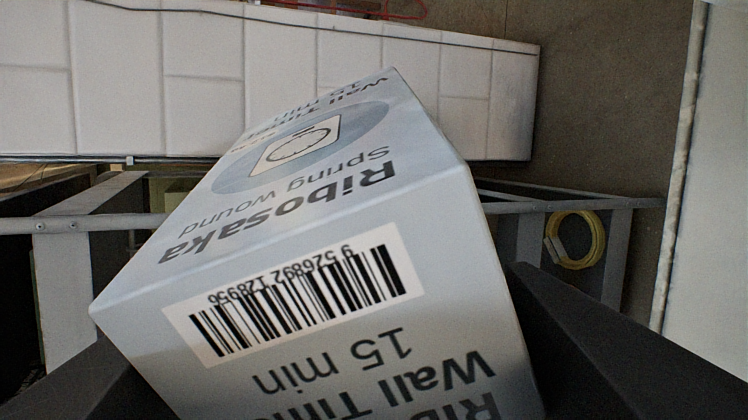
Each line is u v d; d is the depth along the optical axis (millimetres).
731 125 249
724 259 255
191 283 69
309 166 92
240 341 74
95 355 80
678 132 275
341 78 1240
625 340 71
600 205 1012
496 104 1450
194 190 118
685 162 273
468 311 72
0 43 939
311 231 65
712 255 261
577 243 1223
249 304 71
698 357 66
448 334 74
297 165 97
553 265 1310
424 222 65
